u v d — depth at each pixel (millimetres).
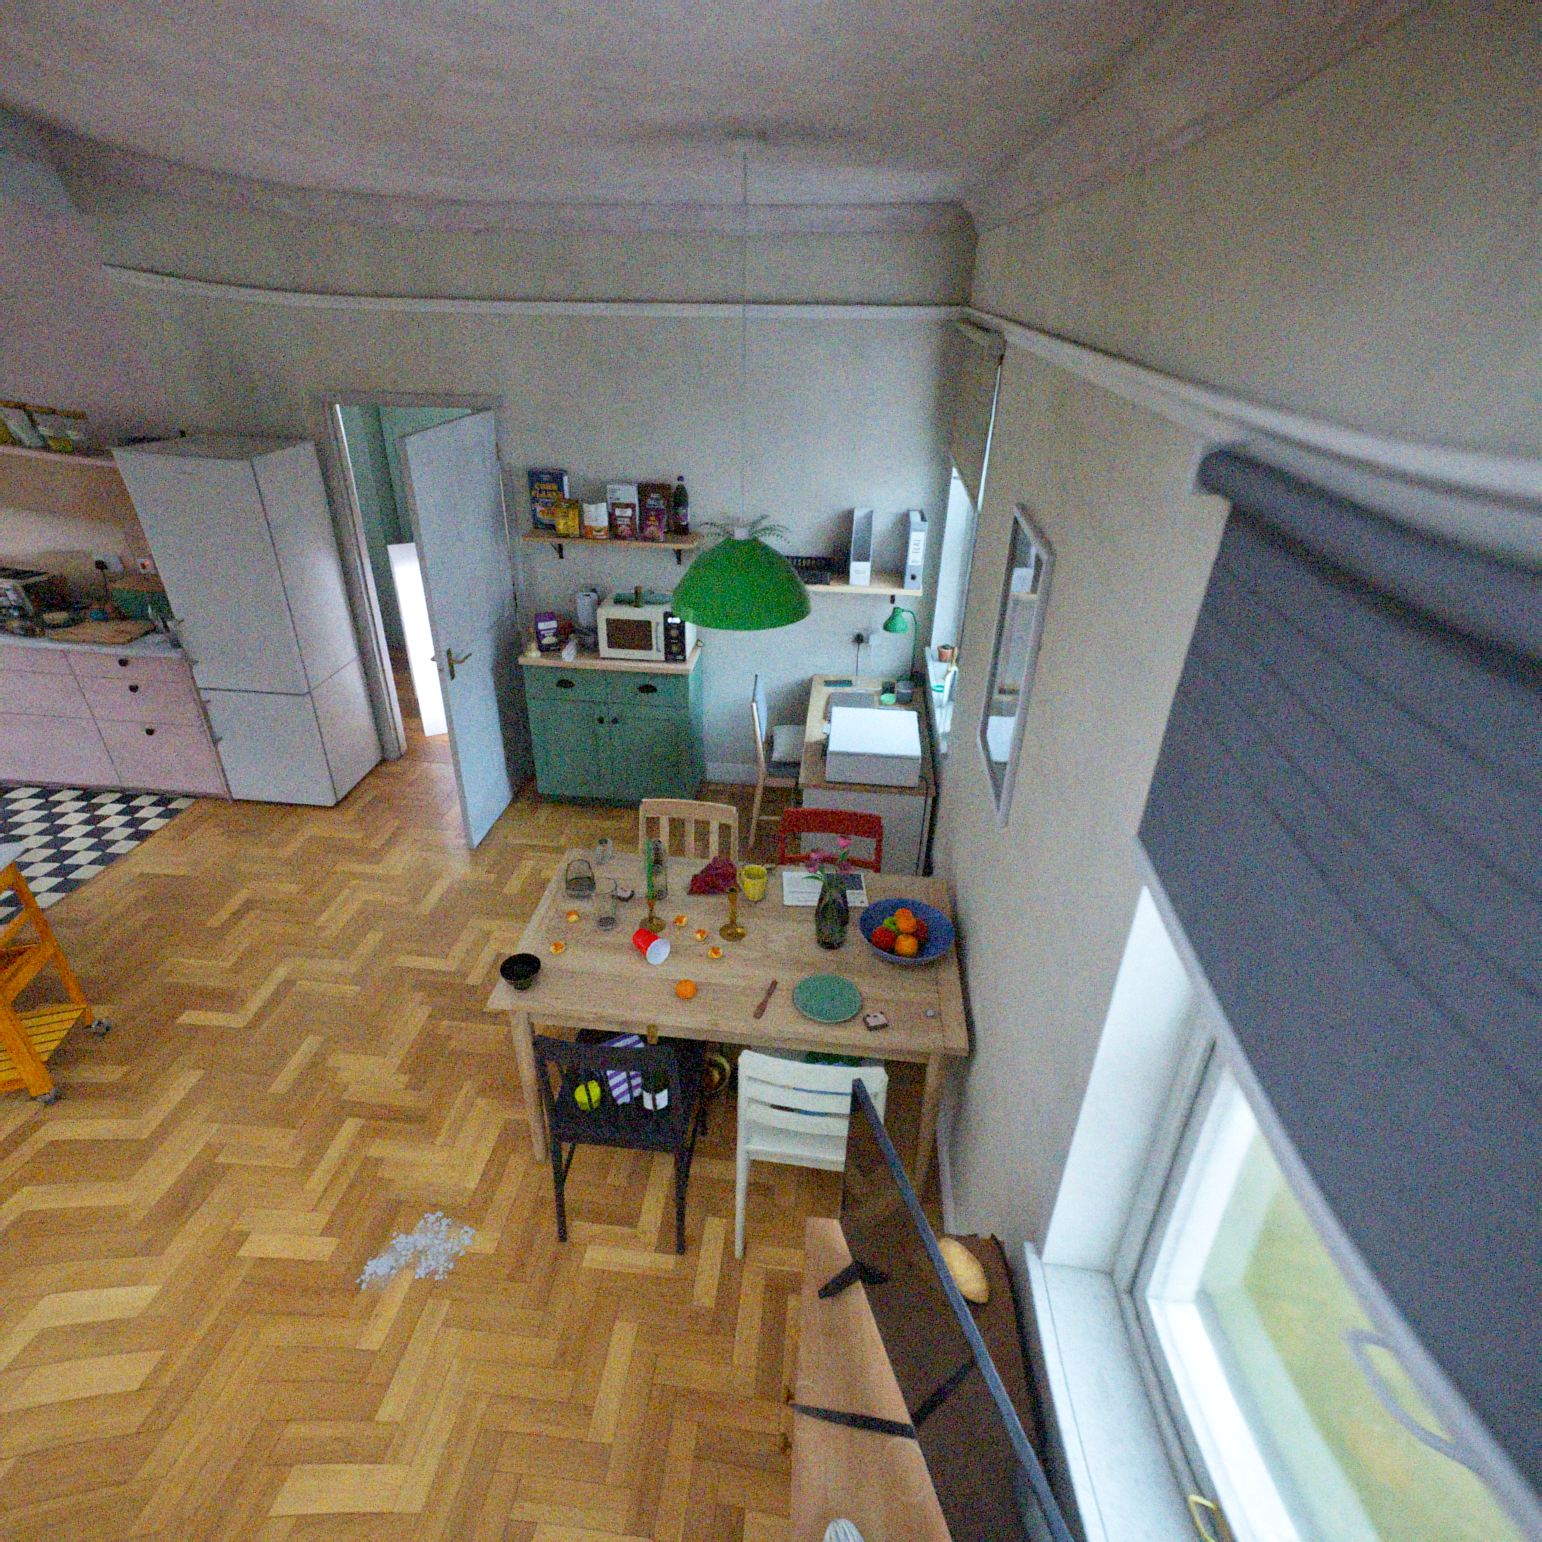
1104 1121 1512
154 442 4316
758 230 3890
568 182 2952
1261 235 1092
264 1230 2815
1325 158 997
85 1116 3212
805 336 4074
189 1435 2417
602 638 4481
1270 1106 861
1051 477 2057
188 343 4455
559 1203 2704
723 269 3988
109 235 4301
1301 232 1004
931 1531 1529
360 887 4345
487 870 4473
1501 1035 616
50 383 4655
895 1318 1603
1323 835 801
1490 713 638
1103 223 1787
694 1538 2181
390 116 1909
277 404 4532
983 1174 2309
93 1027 3482
